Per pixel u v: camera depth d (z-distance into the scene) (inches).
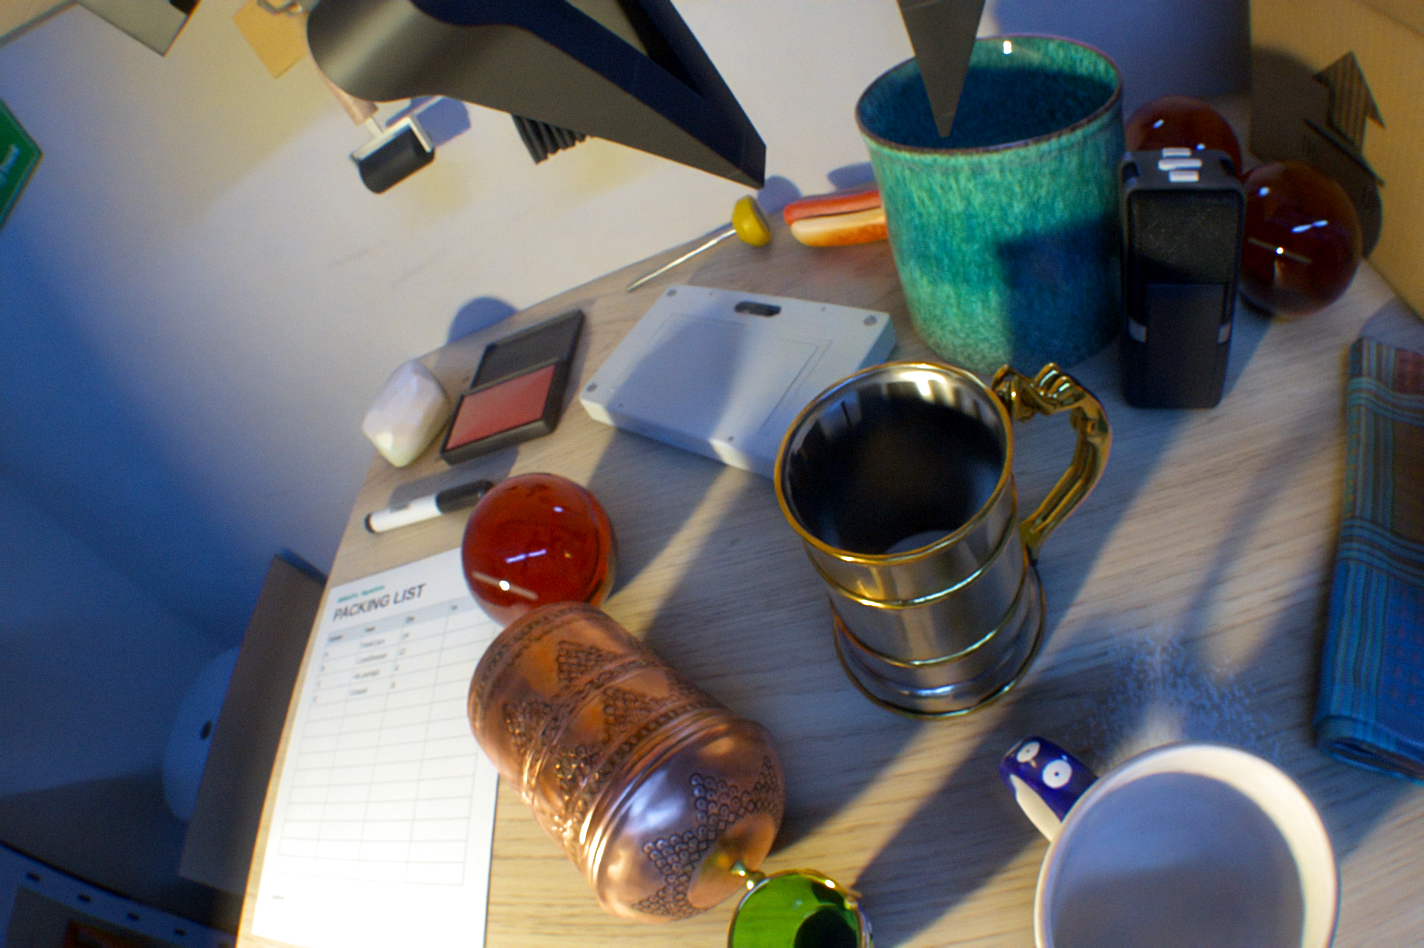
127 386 28.53
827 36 18.80
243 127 19.63
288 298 25.50
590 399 19.21
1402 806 6.72
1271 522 10.48
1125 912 7.93
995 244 12.41
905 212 13.38
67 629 37.12
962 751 10.80
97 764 36.39
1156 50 17.88
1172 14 16.82
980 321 14.06
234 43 17.23
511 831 13.11
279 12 14.45
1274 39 12.51
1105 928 7.92
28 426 30.29
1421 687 7.12
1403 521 8.65
